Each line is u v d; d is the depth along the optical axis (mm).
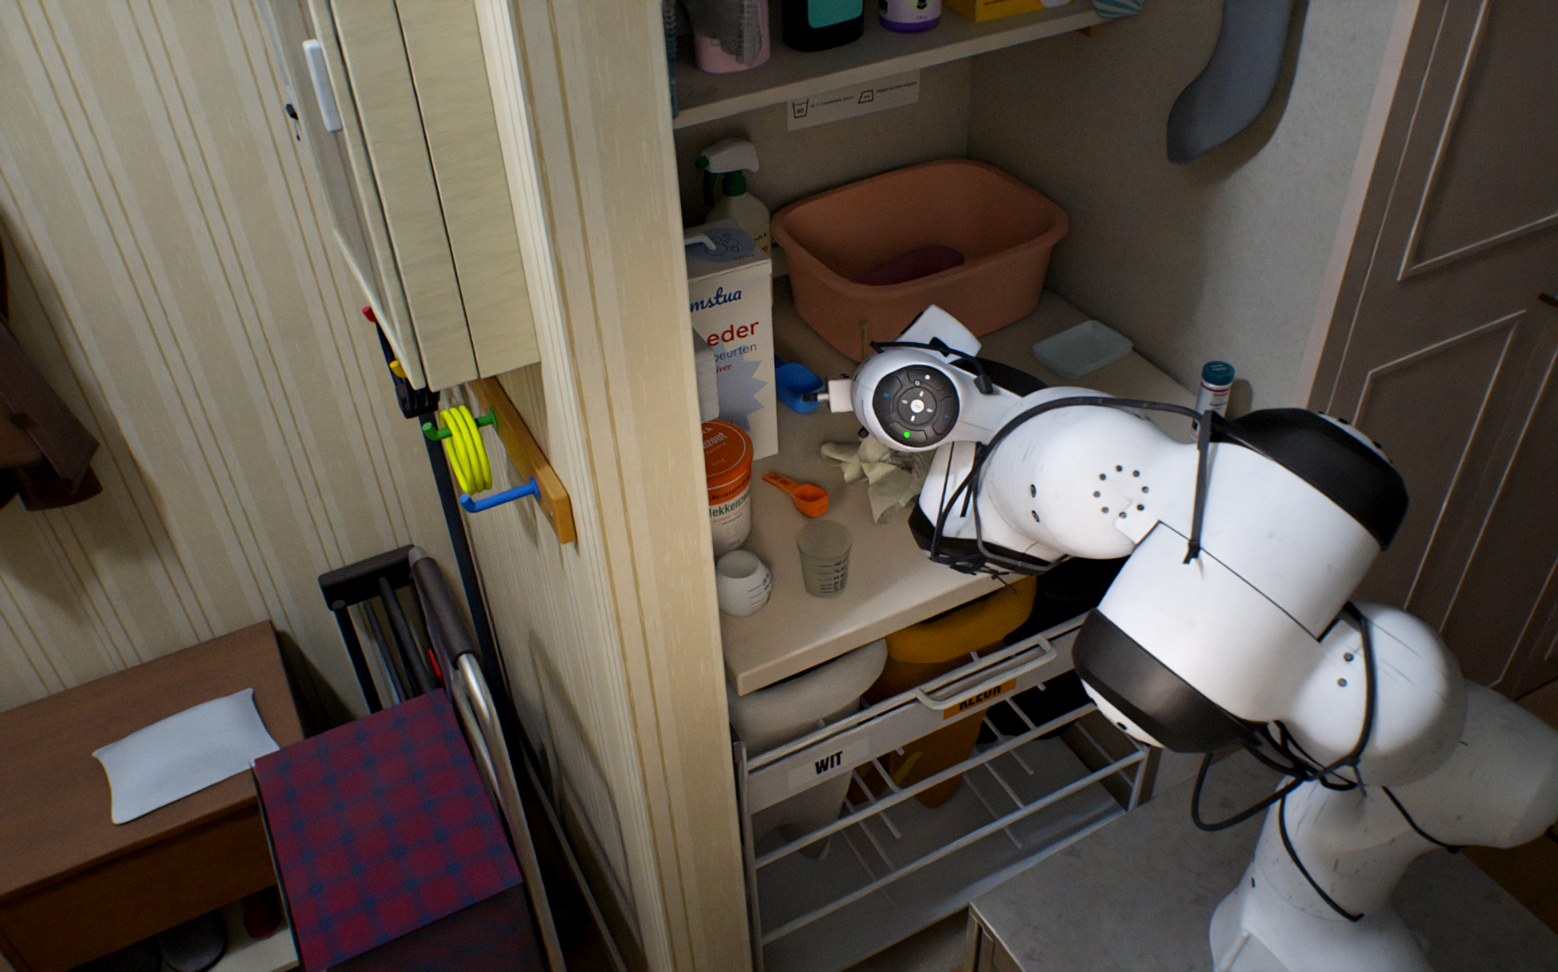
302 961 1302
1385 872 1017
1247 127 1349
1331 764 757
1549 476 1852
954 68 1830
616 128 860
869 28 1486
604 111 849
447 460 1867
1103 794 2081
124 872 1689
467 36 860
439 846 1381
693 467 1064
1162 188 1562
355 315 1779
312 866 1368
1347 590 719
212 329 1695
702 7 1011
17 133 1461
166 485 1789
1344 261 1335
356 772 1461
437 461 1777
